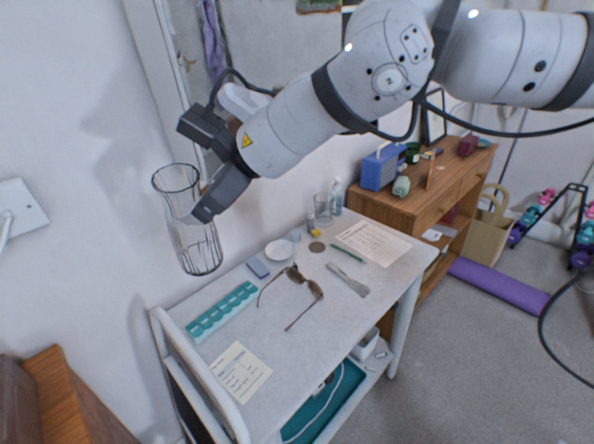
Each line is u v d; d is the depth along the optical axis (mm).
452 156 1407
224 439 638
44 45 482
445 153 1438
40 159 531
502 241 1766
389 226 1168
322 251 976
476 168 1384
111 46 540
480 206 2268
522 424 1210
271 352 703
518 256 1966
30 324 620
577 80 231
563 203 1909
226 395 515
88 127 561
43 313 629
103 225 645
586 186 1667
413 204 1100
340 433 1220
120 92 576
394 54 218
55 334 662
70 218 597
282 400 616
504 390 1315
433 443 1175
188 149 604
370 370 1217
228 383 650
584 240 1687
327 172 1131
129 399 878
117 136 600
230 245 925
